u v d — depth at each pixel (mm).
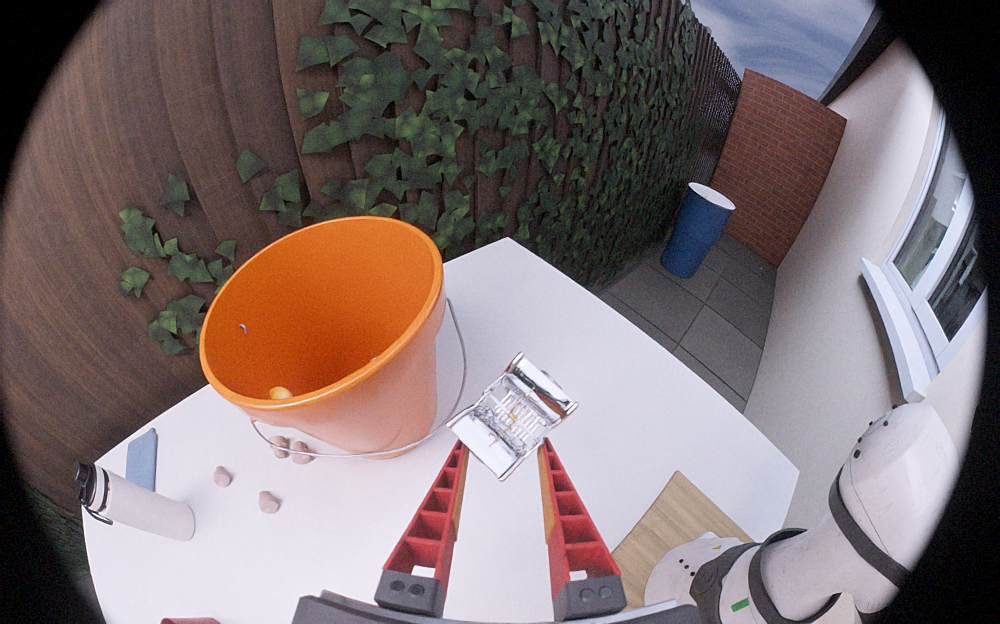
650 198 1461
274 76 273
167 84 146
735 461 347
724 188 2434
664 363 504
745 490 306
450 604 237
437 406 444
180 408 371
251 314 273
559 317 586
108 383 244
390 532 302
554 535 87
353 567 258
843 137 912
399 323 428
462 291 635
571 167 861
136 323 283
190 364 421
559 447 399
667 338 1549
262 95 279
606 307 610
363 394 181
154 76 121
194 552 191
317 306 372
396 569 71
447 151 565
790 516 341
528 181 797
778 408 813
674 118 1084
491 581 262
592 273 1513
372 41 328
